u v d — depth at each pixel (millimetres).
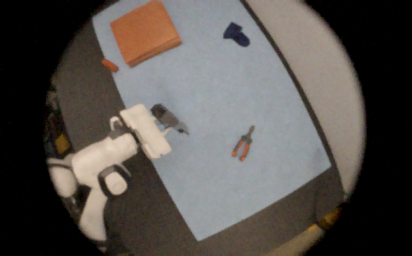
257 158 699
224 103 709
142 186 698
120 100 714
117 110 712
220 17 727
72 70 722
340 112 552
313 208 692
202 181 696
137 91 712
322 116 670
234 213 689
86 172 328
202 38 722
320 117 687
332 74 507
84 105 714
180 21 726
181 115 707
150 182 699
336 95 535
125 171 400
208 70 715
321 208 692
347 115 520
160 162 699
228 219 688
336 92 529
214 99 710
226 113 708
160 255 684
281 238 687
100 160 349
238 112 708
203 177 696
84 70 721
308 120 706
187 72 715
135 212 693
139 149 705
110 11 731
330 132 661
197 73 715
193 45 720
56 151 1343
